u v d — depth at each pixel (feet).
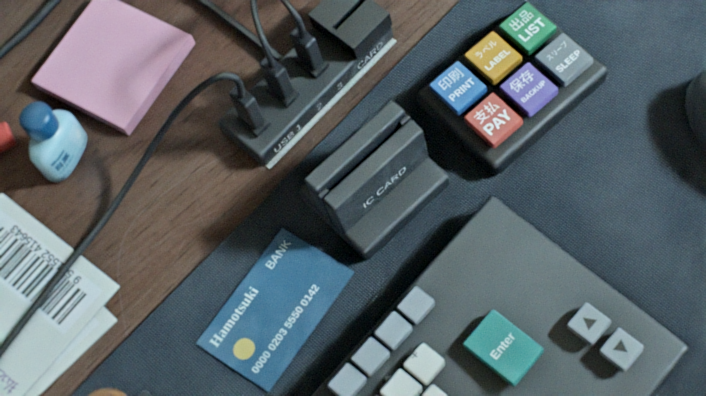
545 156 2.577
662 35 2.663
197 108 2.731
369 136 2.439
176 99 2.747
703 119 2.489
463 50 2.704
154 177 2.672
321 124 2.679
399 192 2.530
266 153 2.615
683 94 2.600
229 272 2.550
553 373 2.328
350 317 2.480
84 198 2.671
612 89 2.623
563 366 2.332
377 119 2.452
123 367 2.491
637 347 2.299
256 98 2.663
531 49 2.588
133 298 2.561
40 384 2.502
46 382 2.503
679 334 2.390
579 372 2.326
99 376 2.489
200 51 2.791
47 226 2.653
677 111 2.585
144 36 2.785
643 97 2.607
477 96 2.560
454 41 2.716
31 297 2.580
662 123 2.578
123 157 2.701
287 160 2.653
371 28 2.649
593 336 2.311
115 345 2.523
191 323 2.513
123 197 2.621
